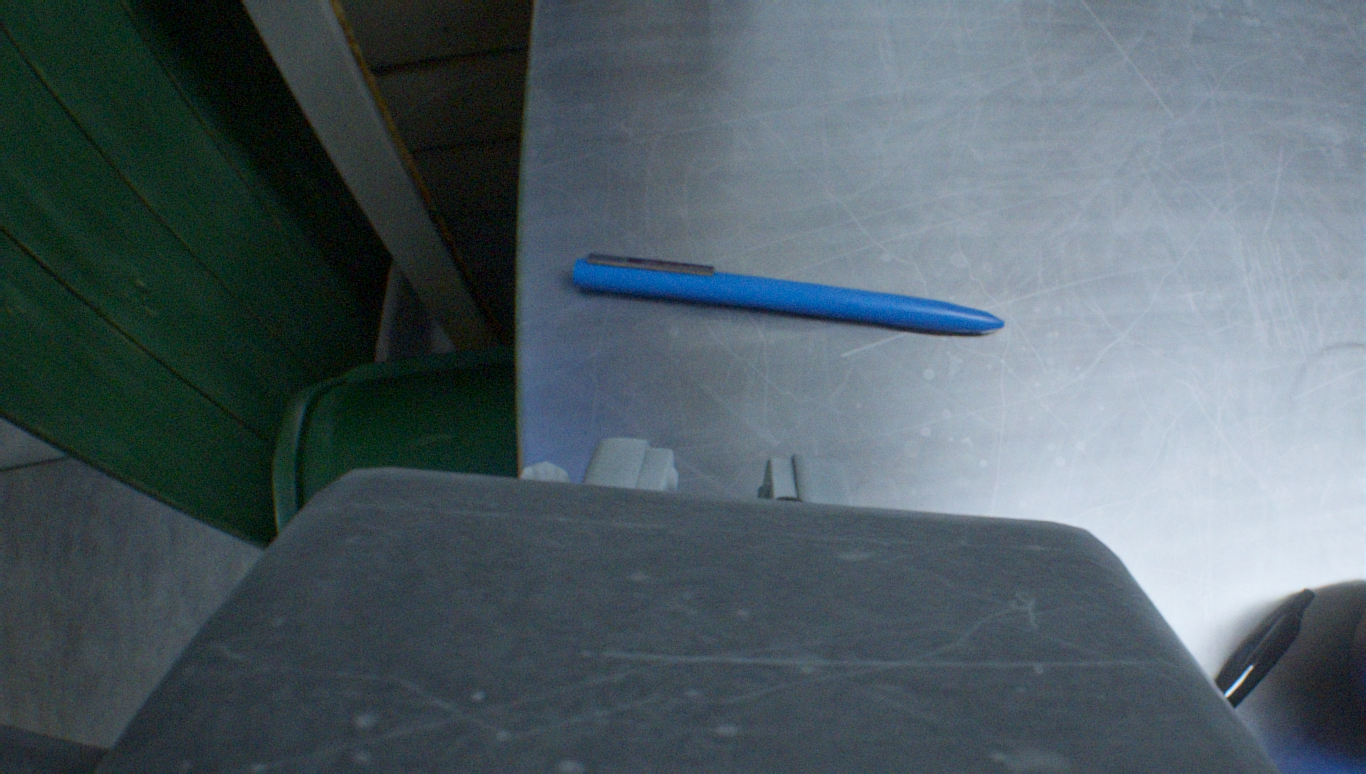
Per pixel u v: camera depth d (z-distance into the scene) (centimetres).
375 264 102.9
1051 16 35.1
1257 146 36.0
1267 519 31.0
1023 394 29.8
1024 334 30.5
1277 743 28.8
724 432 26.8
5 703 76.0
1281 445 32.0
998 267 30.9
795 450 27.3
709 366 27.3
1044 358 30.4
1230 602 29.7
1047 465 29.3
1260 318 33.4
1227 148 35.5
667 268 26.5
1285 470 31.8
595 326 26.6
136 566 88.6
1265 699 29.1
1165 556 29.6
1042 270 31.4
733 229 28.7
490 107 66.7
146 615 87.6
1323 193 36.3
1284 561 30.7
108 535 88.0
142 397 53.3
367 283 100.7
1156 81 35.5
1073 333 31.0
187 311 59.5
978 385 29.5
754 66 30.7
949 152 31.8
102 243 46.1
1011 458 29.1
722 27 30.8
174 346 57.8
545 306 26.3
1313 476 32.0
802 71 31.2
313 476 58.0
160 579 89.5
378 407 62.0
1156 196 33.7
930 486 28.1
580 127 28.2
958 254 30.6
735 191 29.1
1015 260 31.2
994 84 33.2
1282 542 30.9
